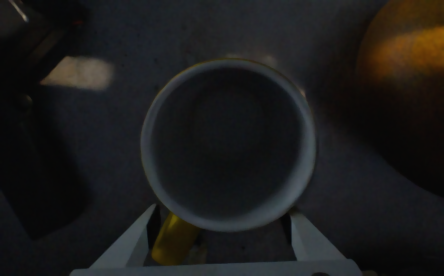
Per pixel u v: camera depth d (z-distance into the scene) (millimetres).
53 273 342
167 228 228
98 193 328
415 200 323
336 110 312
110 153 322
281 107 264
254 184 268
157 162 227
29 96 316
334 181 322
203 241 322
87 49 309
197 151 305
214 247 334
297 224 207
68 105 316
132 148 321
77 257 339
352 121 313
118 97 314
